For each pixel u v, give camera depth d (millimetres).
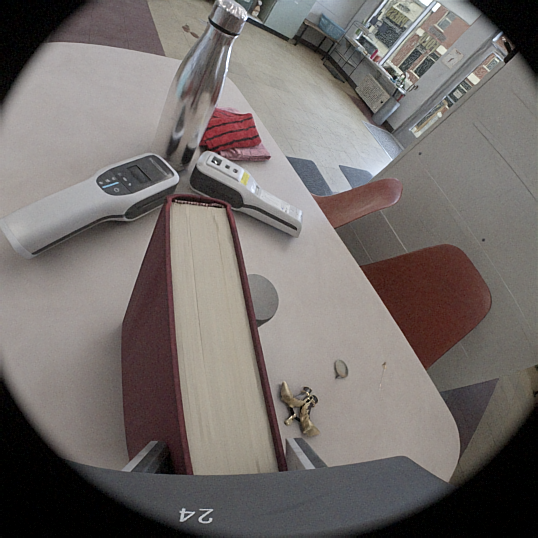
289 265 473
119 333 278
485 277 841
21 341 221
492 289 825
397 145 4460
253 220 486
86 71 460
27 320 234
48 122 360
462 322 805
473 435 1590
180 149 402
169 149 400
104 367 253
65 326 252
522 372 2596
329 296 485
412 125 4479
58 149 348
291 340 392
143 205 341
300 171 2169
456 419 1585
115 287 301
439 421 461
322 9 4580
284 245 494
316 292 473
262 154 583
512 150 747
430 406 470
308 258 511
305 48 5014
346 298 507
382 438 378
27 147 322
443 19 3690
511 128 740
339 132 3207
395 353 498
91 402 230
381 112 4393
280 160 650
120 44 1835
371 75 4706
